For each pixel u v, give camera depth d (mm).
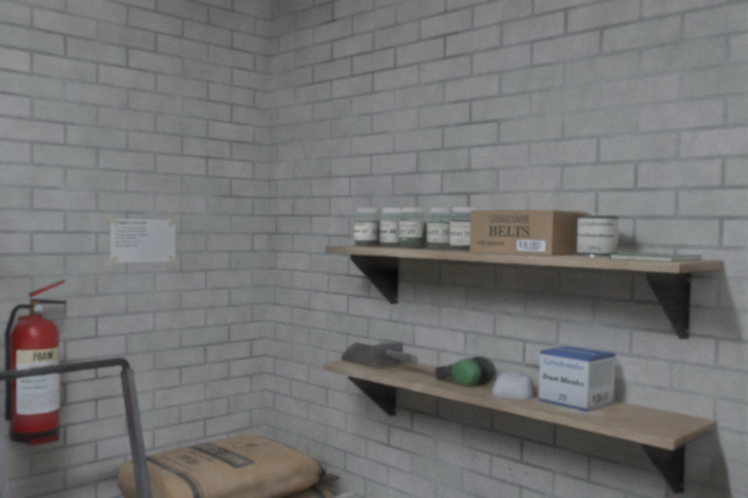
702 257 1860
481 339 2353
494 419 2322
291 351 3043
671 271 1655
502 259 1979
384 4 2637
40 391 2336
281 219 3078
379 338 2679
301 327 2995
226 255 3009
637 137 1977
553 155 2159
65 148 2532
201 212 2919
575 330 2116
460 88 2399
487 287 2334
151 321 2785
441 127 2458
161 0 2763
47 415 2355
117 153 2664
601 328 2059
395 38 2602
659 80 1932
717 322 1836
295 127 3004
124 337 2711
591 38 2068
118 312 2691
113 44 2638
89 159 2593
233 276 3037
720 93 1823
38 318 2372
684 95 1886
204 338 2951
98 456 2658
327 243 2874
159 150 2781
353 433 2784
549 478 2184
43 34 2465
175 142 2827
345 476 2819
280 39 3066
